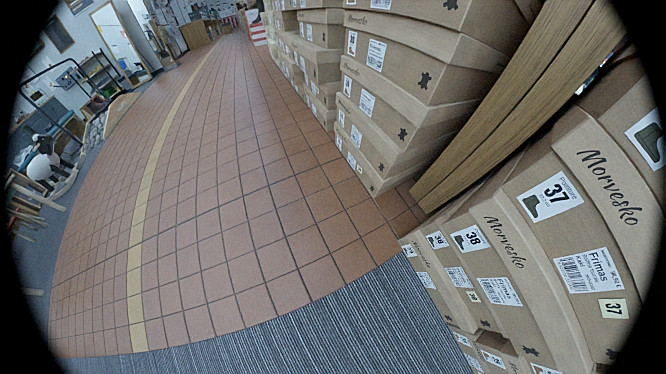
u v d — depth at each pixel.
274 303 0.352
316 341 0.305
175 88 1.177
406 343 0.298
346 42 0.324
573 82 0.071
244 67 1.293
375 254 0.436
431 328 0.314
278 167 0.593
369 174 0.481
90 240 0.317
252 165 0.596
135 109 1.031
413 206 0.524
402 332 0.315
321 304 0.359
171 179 0.545
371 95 0.337
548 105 0.115
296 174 0.581
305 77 0.689
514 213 0.124
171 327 0.260
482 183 0.293
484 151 0.251
